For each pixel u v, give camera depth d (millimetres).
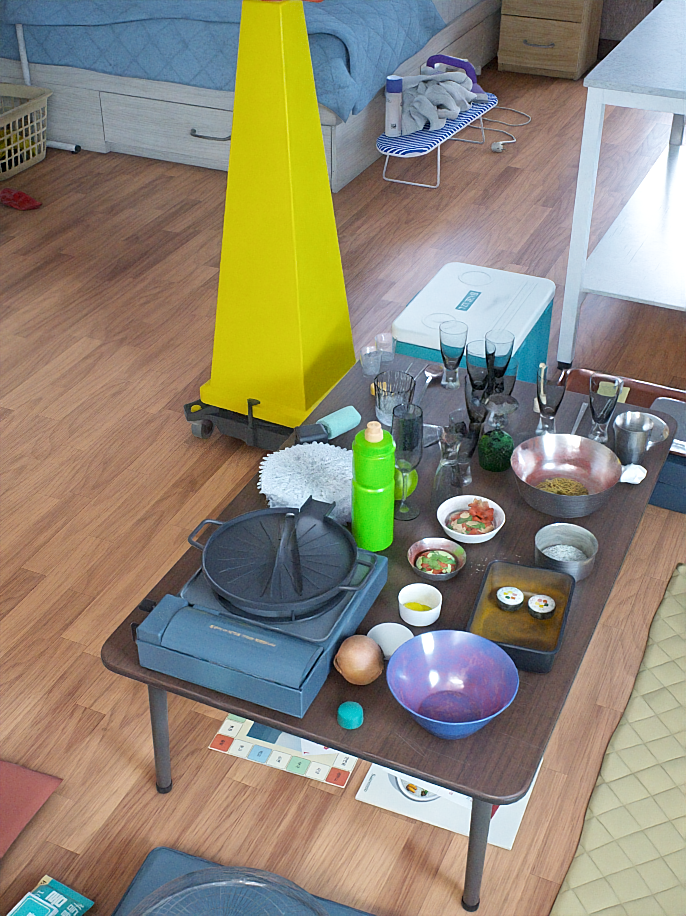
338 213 4165
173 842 1975
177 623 1795
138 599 2479
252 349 2790
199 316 3526
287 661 1730
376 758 1701
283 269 2656
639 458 2286
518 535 2121
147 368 3273
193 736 2167
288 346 2738
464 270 3005
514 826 1994
